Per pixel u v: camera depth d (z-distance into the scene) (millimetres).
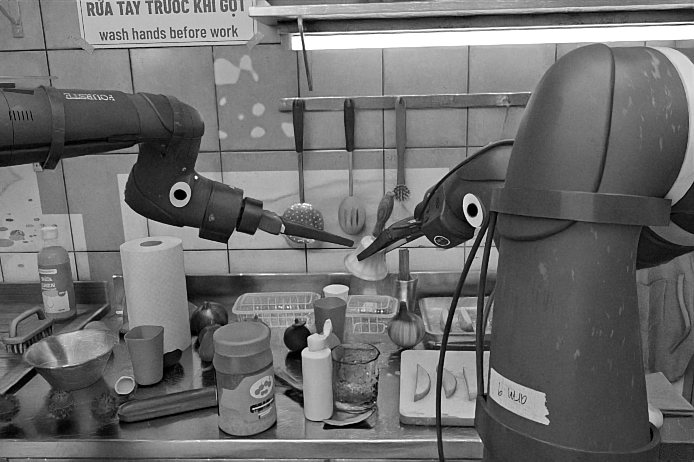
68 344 1209
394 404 1050
